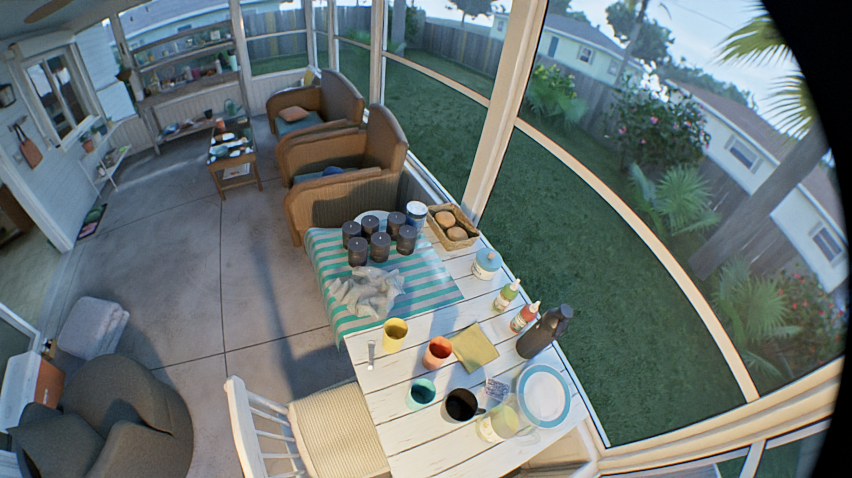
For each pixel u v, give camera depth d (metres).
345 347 1.694
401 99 4.348
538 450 0.677
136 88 2.815
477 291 1.030
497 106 0.865
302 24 7.457
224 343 1.702
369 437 0.930
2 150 1.191
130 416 0.980
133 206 2.652
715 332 0.330
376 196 1.769
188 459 1.189
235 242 2.226
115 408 0.988
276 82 3.623
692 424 0.375
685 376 1.375
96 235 2.401
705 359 1.440
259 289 1.947
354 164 2.230
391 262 1.114
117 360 1.147
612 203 0.592
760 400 0.188
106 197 2.852
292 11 6.959
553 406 0.737
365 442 0.915
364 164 2.178
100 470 0.649
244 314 1.829
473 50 6.811
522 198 2.601
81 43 2.062
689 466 0.339
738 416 0.239
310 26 3.039
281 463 1.293
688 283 0.401
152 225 2.419
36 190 1.724
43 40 1.262
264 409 1.466
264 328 1.769
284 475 0.713
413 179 1.766
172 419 1.162
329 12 2.136
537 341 0.766
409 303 1.003
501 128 0.908
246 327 1.772
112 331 1.602
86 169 2.630
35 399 1.092
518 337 0.911
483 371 0.846
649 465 0.460
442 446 0.717
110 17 1.852
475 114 4.170
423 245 1.167
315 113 2.961
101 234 2.403
